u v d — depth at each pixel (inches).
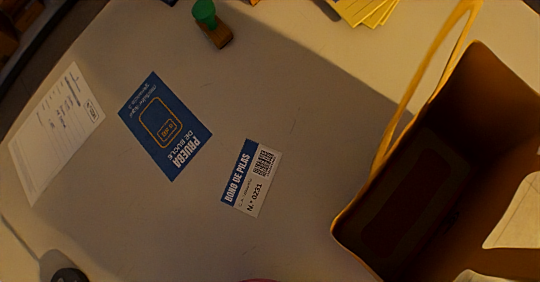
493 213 9.39
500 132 12.51
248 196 17.77
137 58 21.08
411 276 12.99
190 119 19.36
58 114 21.07
